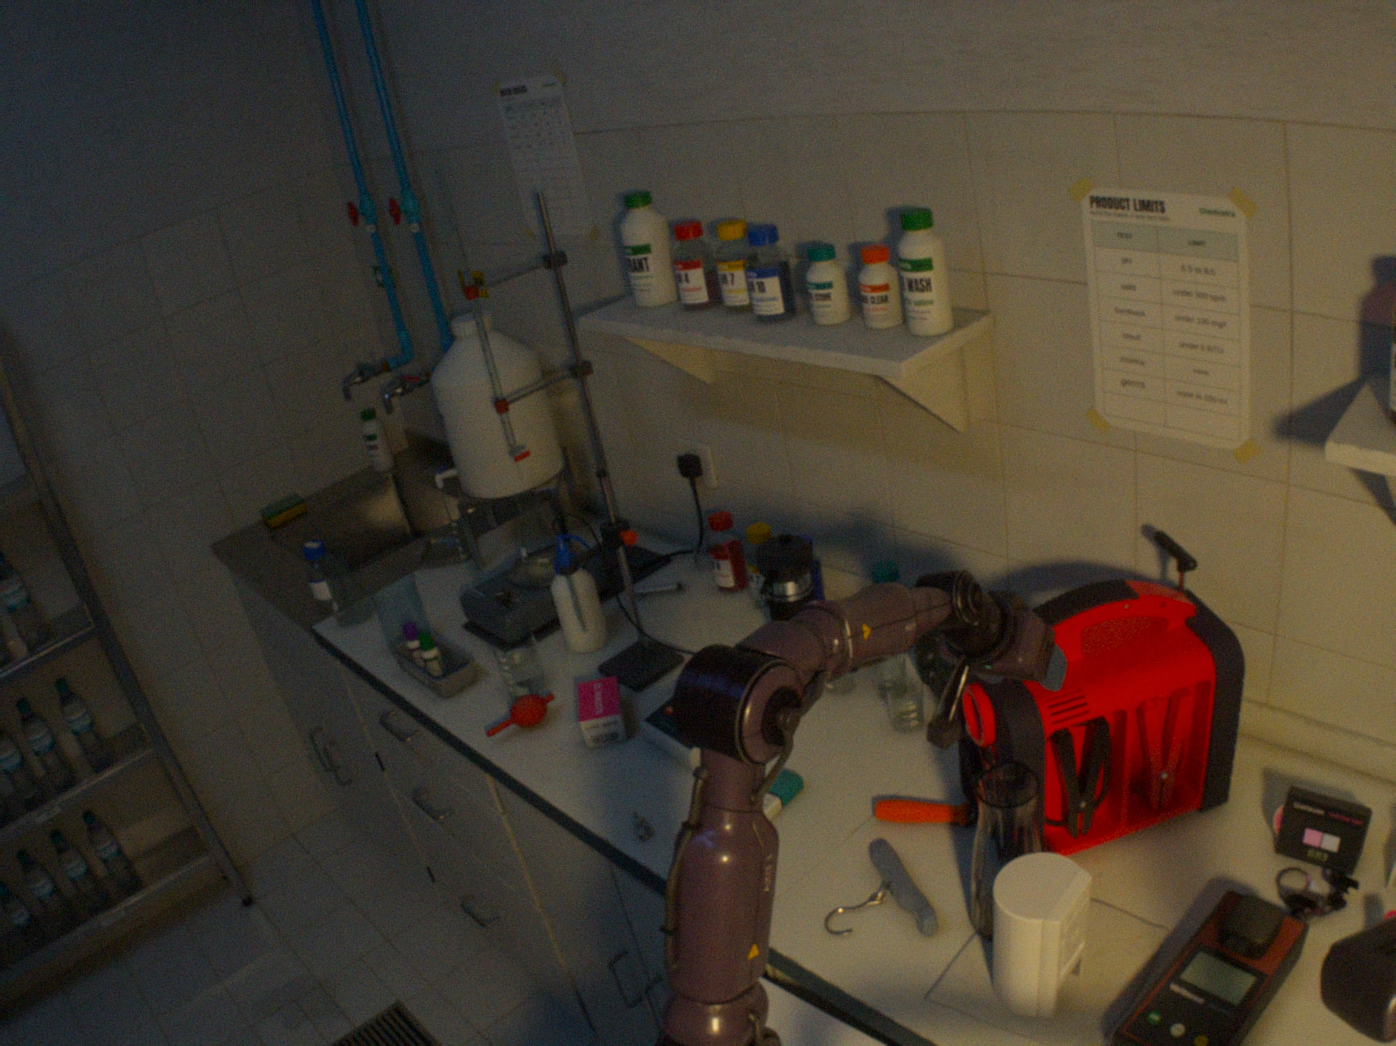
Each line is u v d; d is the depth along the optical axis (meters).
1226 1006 0.859
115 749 2.382
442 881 2.298
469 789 1.798
